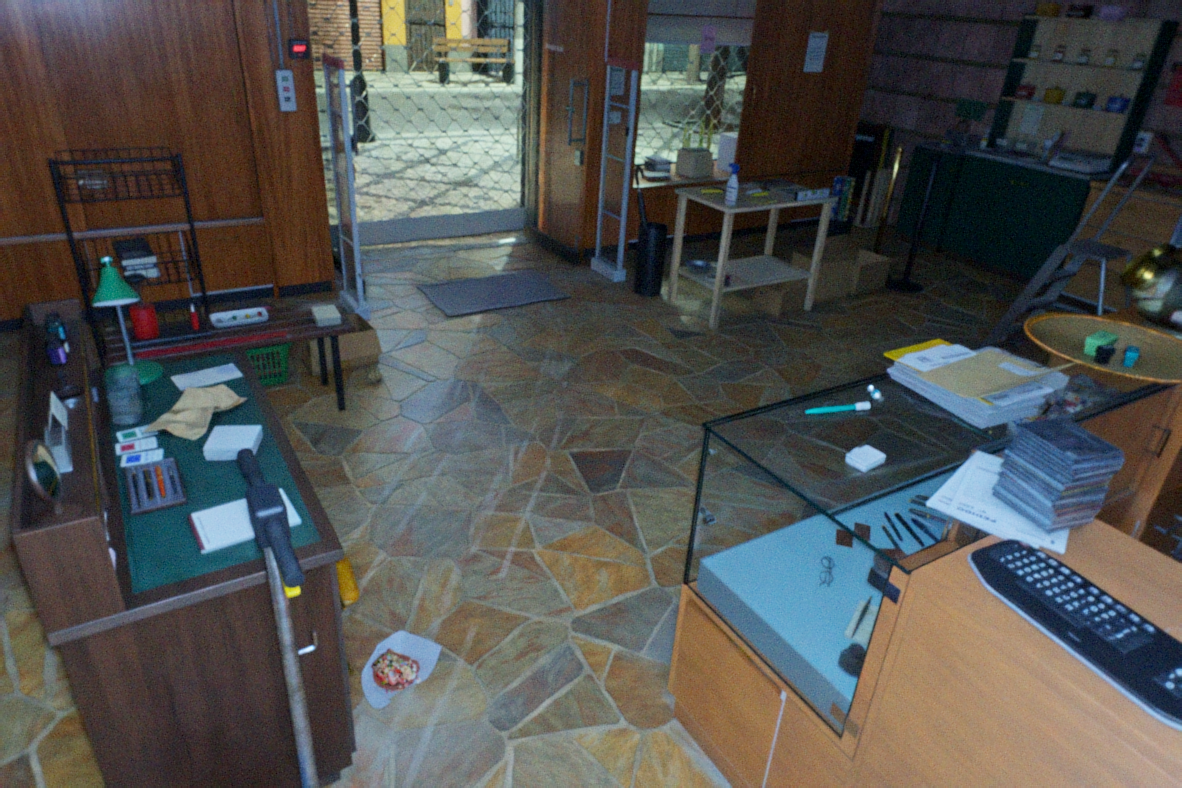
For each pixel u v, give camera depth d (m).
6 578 2.697
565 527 3.116
